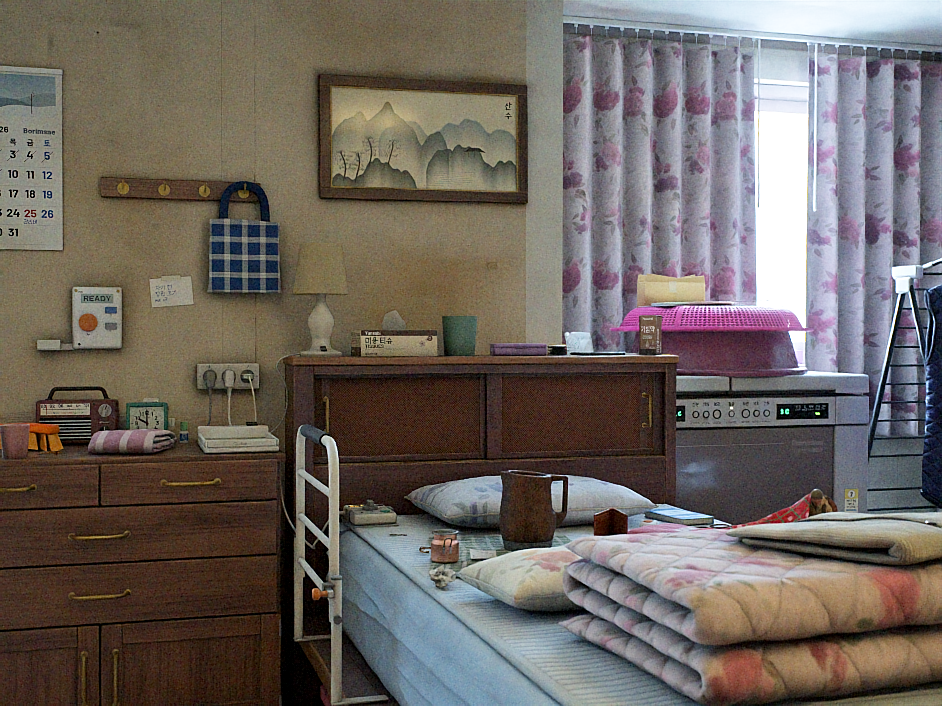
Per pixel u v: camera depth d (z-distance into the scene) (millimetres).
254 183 3429
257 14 3470
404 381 3411
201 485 2953
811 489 4328
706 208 4927
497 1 3676
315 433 2694
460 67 3646
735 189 4960
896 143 5273
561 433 3533
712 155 5031
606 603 1904
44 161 3306
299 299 3517
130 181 3361
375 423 3389
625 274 4924
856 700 1656
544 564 2162
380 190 3559
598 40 4899
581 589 2001
